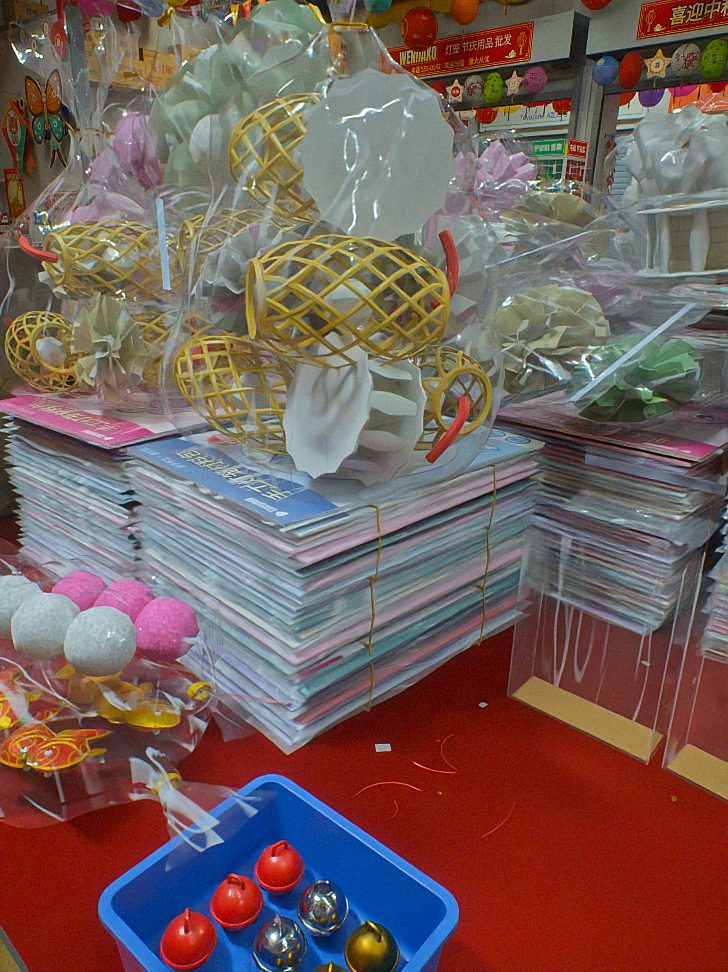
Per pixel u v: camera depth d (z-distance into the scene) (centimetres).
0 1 620.9
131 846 42.6
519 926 38.4
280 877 38.1
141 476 58.0
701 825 45.2
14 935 37.3
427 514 52.9
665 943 37.8
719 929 38.6
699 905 39.9
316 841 40.0
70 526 71.5
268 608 49.5
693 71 579.7
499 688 58.0
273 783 41.5
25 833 43.3
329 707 51.9
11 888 39.8
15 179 629.1
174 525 56.7
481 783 48.0
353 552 49.1
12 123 590.6
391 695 56.7
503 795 47.0
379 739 51.8
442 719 54.1
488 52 663.8
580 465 67.5
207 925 35.2
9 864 41.3
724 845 43.8
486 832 44.1
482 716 54.6
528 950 37.2
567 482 69.3
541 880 41.1
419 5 725.5
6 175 638.9
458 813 45.5
